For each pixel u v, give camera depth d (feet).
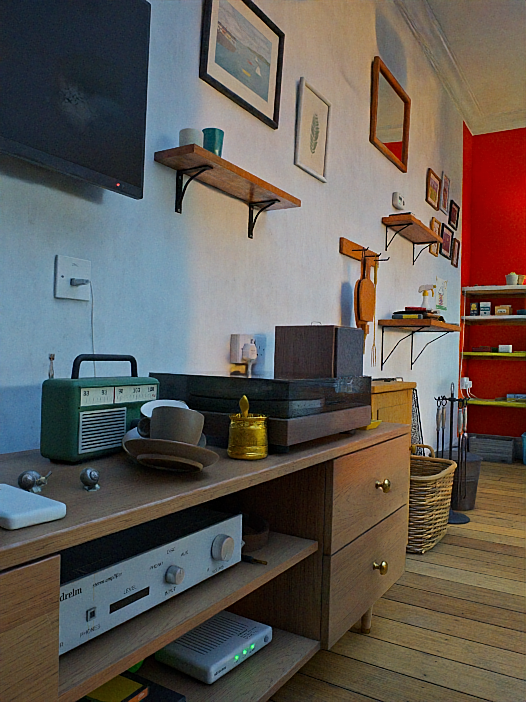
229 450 3.235
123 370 4.210
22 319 3.466
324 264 7.158
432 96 11.455
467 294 14.279
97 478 2.413
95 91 3.528
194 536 2.874
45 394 2.953
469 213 14.662
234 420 3.222
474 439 13.738
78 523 1.925
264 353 5.729
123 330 4.203
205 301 5.056
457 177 13.438
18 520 1.826
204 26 4.890
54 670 1.827
